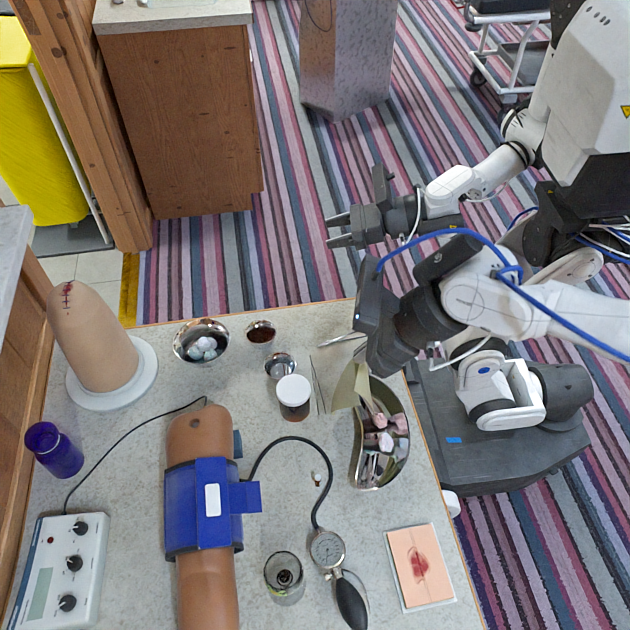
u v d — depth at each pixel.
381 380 1.089
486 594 1.503
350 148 2.884
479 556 1.569
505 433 1.638
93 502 0.926
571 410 1.578
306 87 3.059
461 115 3.104
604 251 0.955
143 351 1.110
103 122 1.870
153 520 0.908
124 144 2.166
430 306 0.683
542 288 0.608
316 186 2.674
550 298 0.599
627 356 0.525
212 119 2.150
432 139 2.944
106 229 2.430
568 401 1.544
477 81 3.275
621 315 0.575
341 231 2.464
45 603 0.785
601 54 0.744
